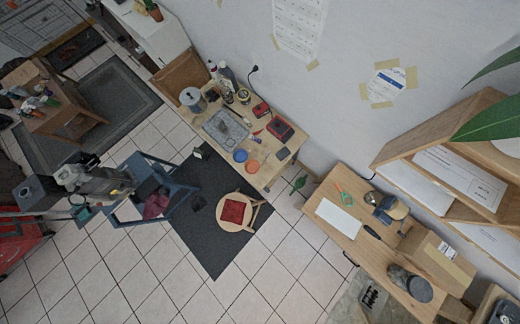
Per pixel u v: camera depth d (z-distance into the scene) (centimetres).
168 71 129.0
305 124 97.3
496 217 37.8
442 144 43.9
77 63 243.7
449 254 68.5
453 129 30.9
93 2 221.0
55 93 170.7
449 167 41.8
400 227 74.2
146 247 158.4
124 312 143.2
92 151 194.8
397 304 132.1
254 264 147.8
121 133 199.9
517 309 70.4
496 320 70.6
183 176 177.7
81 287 151.6
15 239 139.5
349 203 87.5
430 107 41.8
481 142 28.2
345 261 143.7
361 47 42.8
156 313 141.4
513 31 25.3
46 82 173.9
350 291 136.8
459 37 29.7
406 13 32.2
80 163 92.5
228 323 135.9
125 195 109.9
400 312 130.5
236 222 115.6
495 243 48.0
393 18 34.1
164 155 187.3
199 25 99.4
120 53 244.0
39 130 161.7
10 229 142.0
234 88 110.1
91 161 92.3
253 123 107.6
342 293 136.9
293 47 59.3
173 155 186.6
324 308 134.6
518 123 19.4
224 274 147.0
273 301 138.4
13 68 229.7
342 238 82.7
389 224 78.8
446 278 66.1
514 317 70.3
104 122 199.7
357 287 137.3
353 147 79.6
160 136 195.4
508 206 38.4
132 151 191.8
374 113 55.6
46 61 240.6
